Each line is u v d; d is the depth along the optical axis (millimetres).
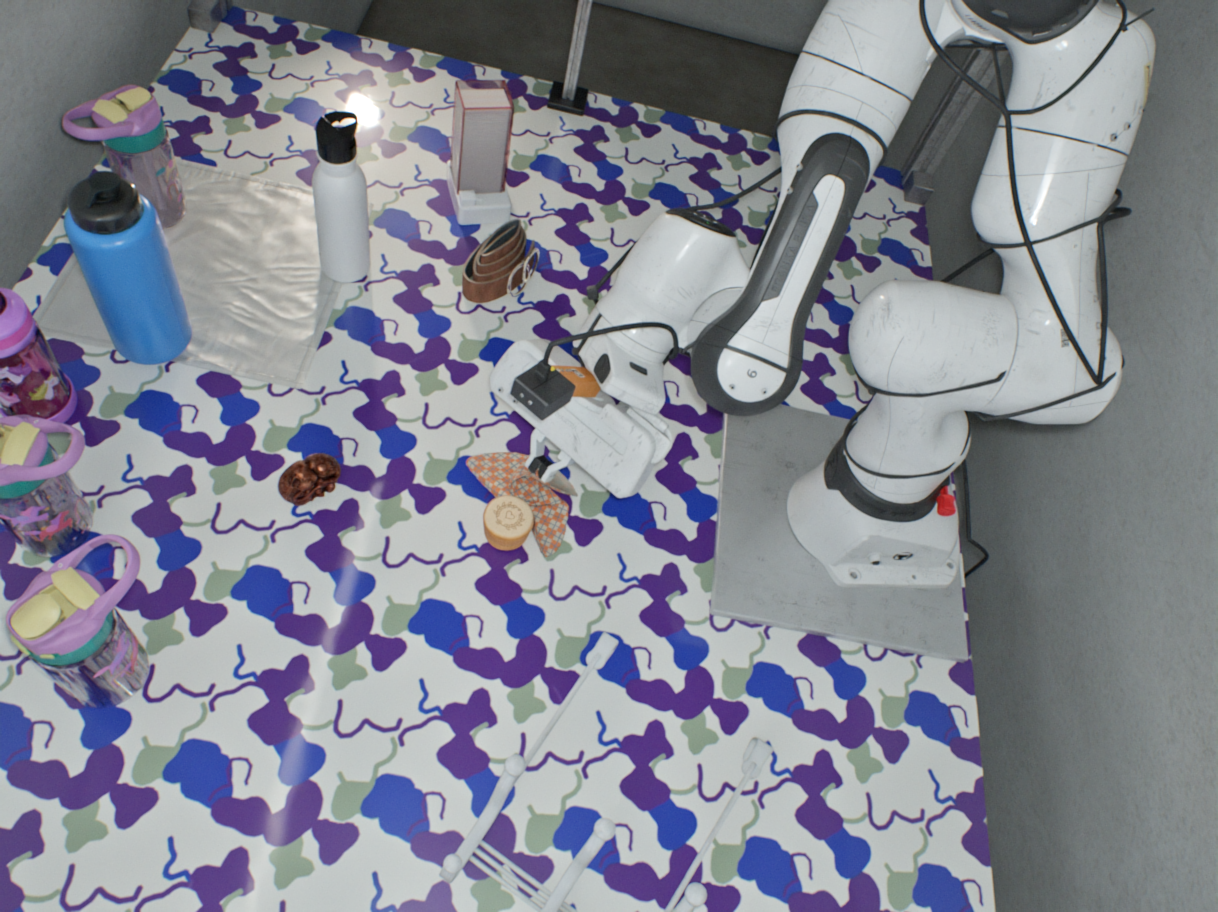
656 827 888
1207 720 1076
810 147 760
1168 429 1251
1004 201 754
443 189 1293
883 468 931
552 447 1098
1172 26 1417
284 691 887
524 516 993
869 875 903
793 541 1079
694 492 1104
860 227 1430
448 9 2707
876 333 789
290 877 802
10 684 839
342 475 1023
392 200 1262
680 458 1127
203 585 926
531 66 2637
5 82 1077
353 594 953
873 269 1383
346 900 802
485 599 979
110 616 756
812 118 770
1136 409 1328
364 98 1363
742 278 872
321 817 833
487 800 870
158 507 960
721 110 2704
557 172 1359
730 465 1120
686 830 892
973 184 2042
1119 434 1355
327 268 1150
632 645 984
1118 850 1176
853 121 761
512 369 949
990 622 1605
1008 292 827
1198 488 1171
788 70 2887
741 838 898
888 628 1042
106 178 871
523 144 1377
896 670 1030
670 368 1200
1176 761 1111
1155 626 1198
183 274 1125
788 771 944
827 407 1218
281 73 1357
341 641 924
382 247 1213
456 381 1122
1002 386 791
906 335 776
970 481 1782
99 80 1286
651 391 856
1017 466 1623
